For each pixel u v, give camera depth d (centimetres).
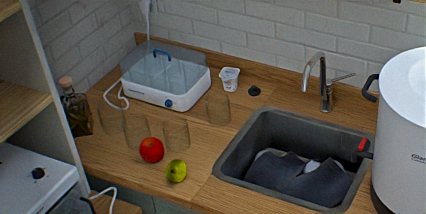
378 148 153.3
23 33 143.9
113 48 216.6
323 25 190.3
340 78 194.3
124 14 217.8
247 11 199.3
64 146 167.5
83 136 189.3
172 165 169.0
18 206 141.3
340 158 200.0
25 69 152.6
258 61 210.8
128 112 198.9
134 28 225.6
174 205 176.5
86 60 204.3
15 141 176.9
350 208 166.2
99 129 192.0
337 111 200.1
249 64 211.3
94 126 193.1
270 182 188.2
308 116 197.7
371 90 198.4
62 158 171.9
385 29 182.0
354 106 202.3
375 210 165.7
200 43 216.9
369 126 194.1
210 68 219.4
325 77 187.4
